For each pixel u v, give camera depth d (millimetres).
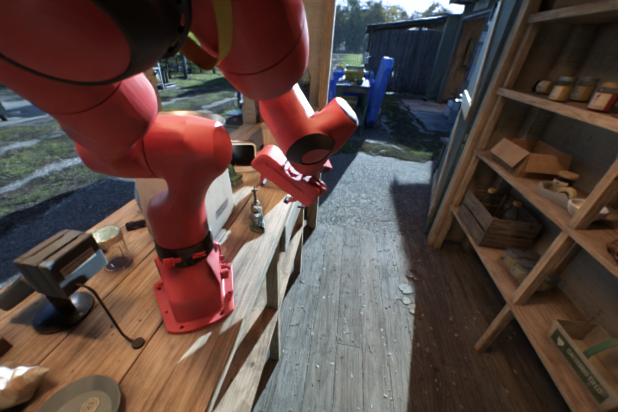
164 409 410
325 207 2668
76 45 134
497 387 1281
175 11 163
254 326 1039
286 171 647
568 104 1129
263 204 947
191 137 408
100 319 538
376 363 1359
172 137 405
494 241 1510
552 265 1050
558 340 1004
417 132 5185
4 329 512
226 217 825
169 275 525
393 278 1870
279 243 949
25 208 2437
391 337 1485
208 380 448
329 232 2307
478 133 1678
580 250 1253
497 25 1761
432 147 4435
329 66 1629
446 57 8863
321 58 1614
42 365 459
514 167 1369
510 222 1428
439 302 1705
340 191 2977
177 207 467
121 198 2677
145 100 310
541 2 1304
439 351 1426
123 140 321
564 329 1040
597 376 853
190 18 173
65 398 409
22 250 1981
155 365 465
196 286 523
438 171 2746
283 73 266
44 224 2263
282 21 218
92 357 473
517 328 1562
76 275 434
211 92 8538
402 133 5093
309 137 464
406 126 5611
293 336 1469
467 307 1678
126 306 566
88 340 499
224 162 447
